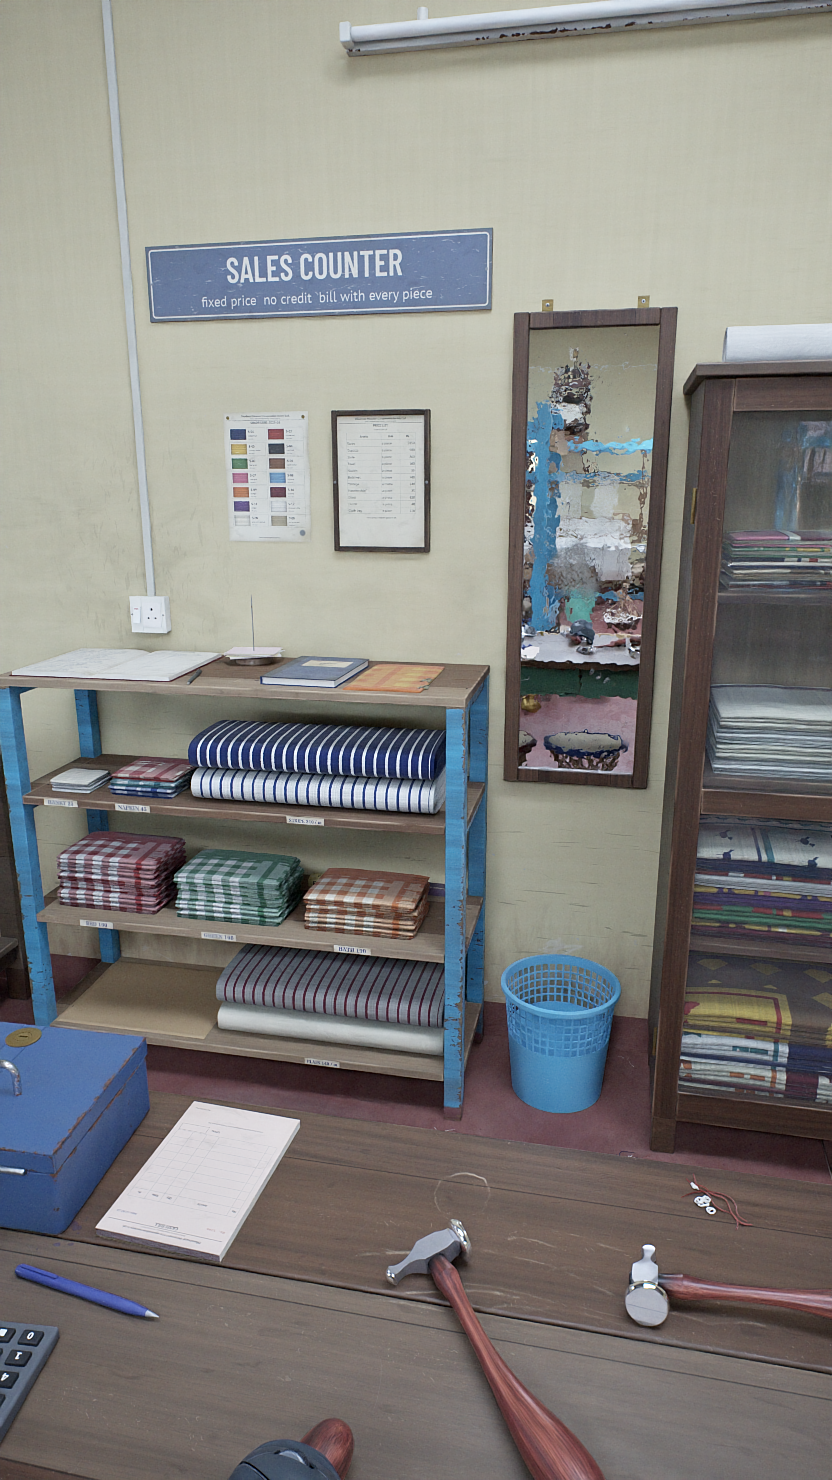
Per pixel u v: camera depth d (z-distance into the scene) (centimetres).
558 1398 72.6
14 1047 101.6
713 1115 202.1
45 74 213.9
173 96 209.5
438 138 200.7
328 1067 240.6
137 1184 93.2
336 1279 83.3
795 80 185.1
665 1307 77.8
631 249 198.6
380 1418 71.1
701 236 195.3
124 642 246.6
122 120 213.1
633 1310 78.5
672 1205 91.6
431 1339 77.5
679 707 186.3
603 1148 211.4
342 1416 71.2
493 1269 84.3
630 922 237.6
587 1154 98.5
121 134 213.9
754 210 192.2
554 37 191.4
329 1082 234.6
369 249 208.5
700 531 172.2
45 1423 70.8
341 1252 86.2
